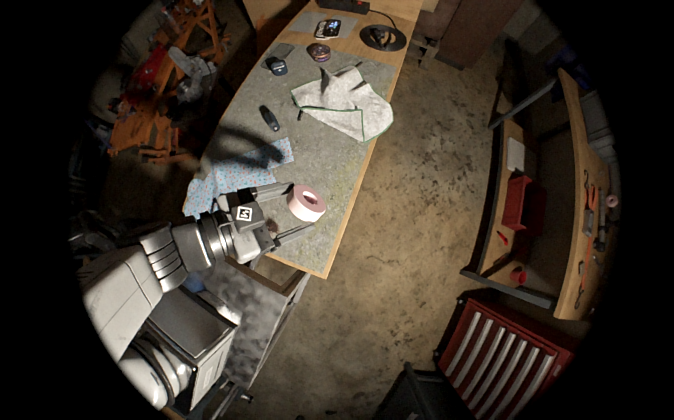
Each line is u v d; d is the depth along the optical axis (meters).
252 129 0.494
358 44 0.539
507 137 1.157
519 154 1.122
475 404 0.541
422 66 1.447
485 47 1.089
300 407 1.091
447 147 1.372
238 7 1.658
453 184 1.334
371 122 0.489
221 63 1.499
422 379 0.975
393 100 1.422
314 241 0.456
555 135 0.981
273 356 1.163
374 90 0.510
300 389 1.122
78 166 1.026
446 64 1.493
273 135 0.491
